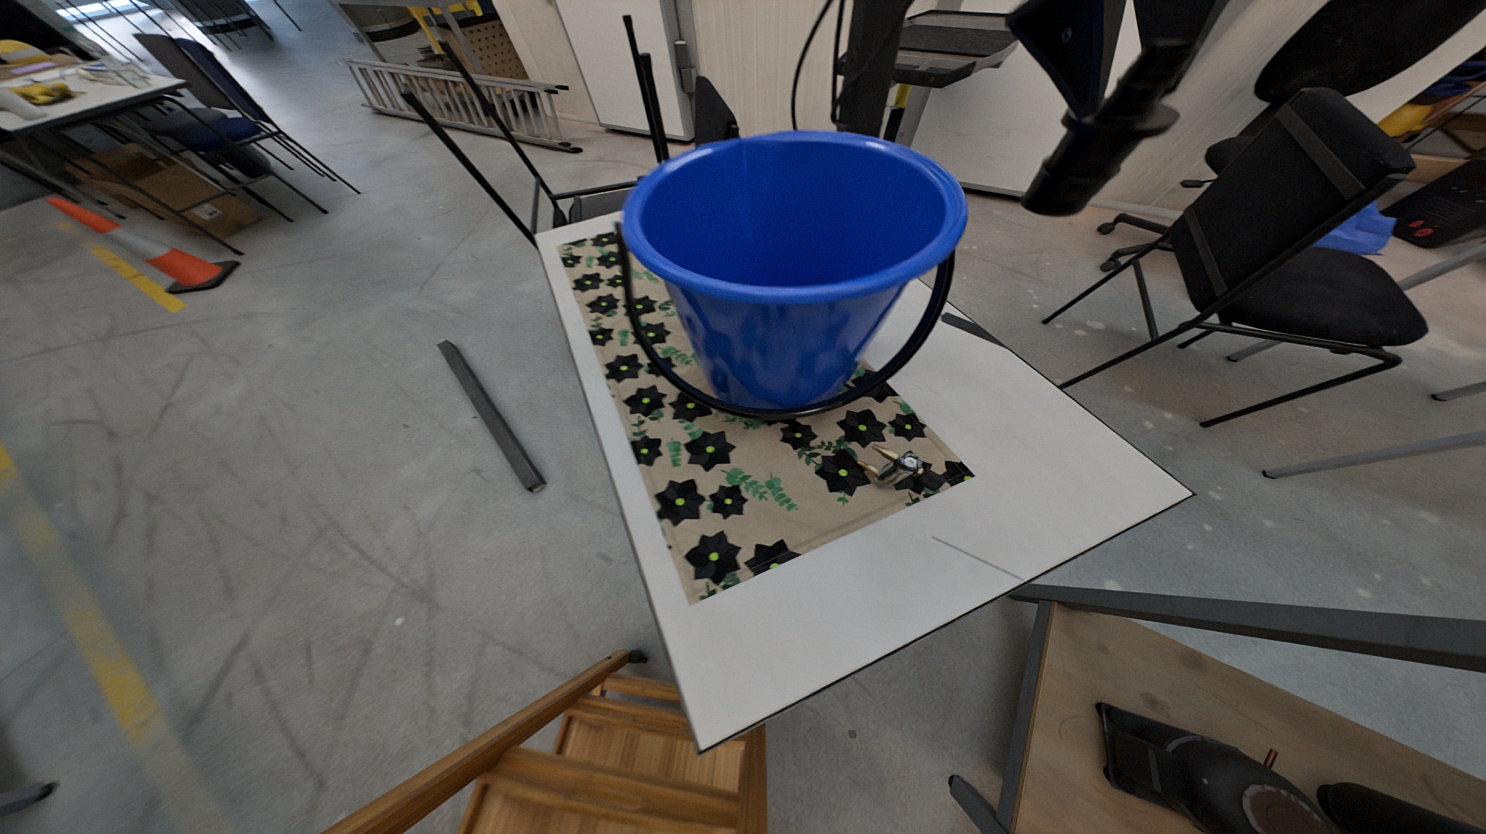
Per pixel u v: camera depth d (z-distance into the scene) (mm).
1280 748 612
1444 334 1279
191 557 1135
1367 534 956
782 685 313
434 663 936
